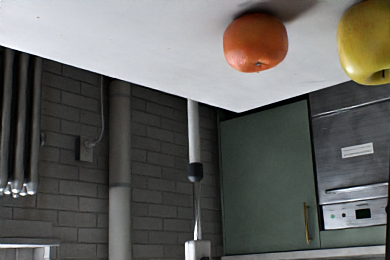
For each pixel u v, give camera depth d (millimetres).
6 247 2264
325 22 540
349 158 2672
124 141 2561
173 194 2924
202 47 587
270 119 3005
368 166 2601
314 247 2701
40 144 2159
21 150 2003
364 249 2508
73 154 2475
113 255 2423
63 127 2463
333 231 2650
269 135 2991
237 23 506
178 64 631
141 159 2795
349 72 507
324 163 2755
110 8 494
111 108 2608
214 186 3203
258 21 500
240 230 3007
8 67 2033
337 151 2720
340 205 2660
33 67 2137
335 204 2677
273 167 2938
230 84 704
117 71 645
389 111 2581
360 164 2629
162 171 2895
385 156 2556
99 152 2593
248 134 3085
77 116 2536
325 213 2704
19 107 2041
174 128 3036
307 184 2787
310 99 2872
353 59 494
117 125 2572
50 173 2362
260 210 2944
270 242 2869
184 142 3077
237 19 510
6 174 1934
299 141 2861
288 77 687
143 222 2718
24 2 478
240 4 497
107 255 2507
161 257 2764
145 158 2818
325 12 519
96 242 2475
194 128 1905
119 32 543
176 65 634
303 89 735
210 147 3248
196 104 1933
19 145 2004
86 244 2431
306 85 720
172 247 2838
